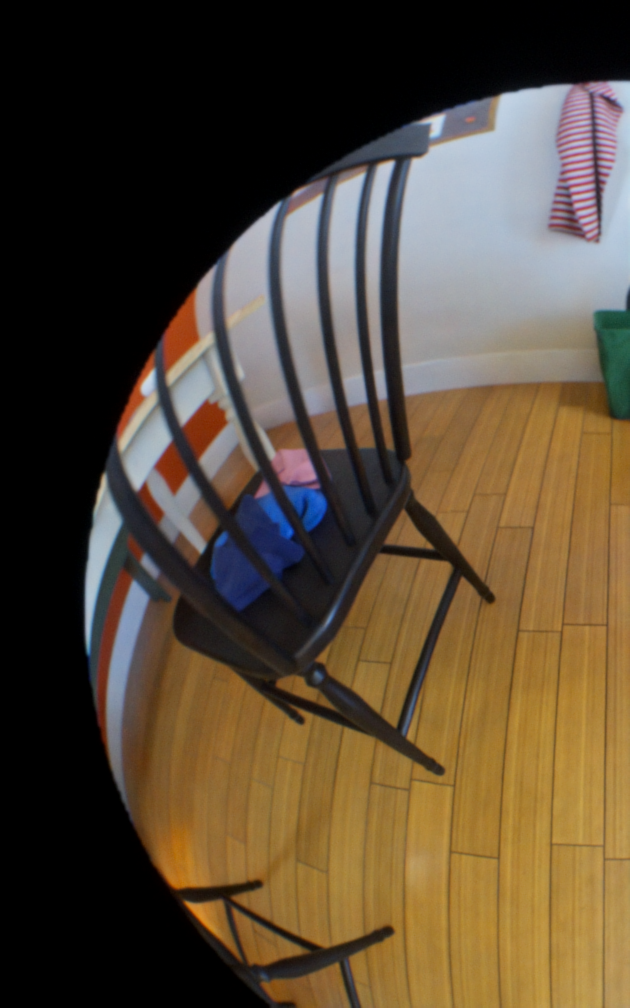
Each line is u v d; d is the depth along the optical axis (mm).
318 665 390
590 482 1099
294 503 388
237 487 1129
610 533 1004
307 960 265
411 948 492
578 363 1342
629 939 547
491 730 743
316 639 348
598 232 870
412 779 685
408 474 481
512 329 1207
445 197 681
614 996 479
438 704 762
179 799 507
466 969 486
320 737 695
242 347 920
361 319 258
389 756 696
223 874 448
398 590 896
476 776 694
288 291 797
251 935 376
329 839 586
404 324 1113
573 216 806
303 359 1116
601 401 1332
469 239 857
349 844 587
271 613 352
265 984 271
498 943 529
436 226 781
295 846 557
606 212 816
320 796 628
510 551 965
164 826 423
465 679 794
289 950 401
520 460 1144
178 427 108
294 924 450
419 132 93
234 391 148
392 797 653
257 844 531
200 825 496
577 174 621
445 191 658
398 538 979
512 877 599
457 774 693
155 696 640
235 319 317
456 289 1027
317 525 420
